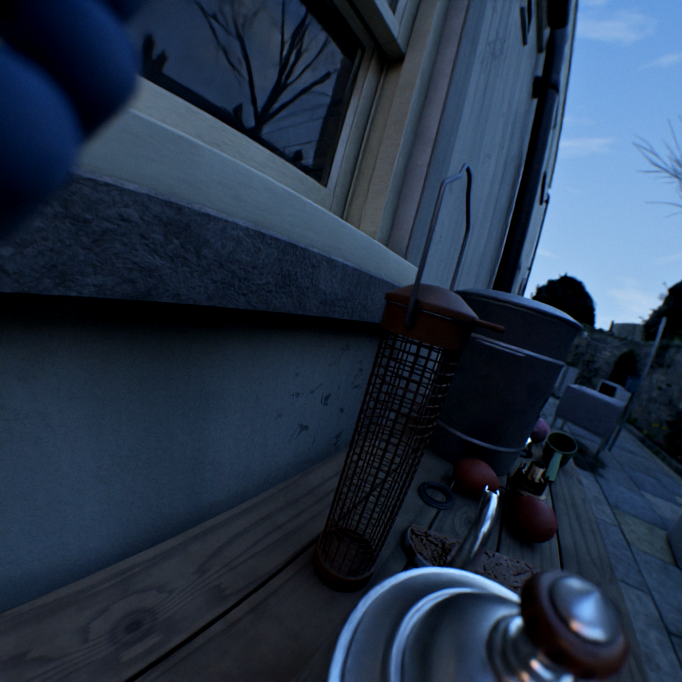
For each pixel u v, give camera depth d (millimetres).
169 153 142
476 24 441
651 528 1496
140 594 158
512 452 456
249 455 356
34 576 158
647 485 2222
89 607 134
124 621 136
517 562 260
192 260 173
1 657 83
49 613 118
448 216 653
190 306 228
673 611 826
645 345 5647
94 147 110
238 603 183
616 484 2138
